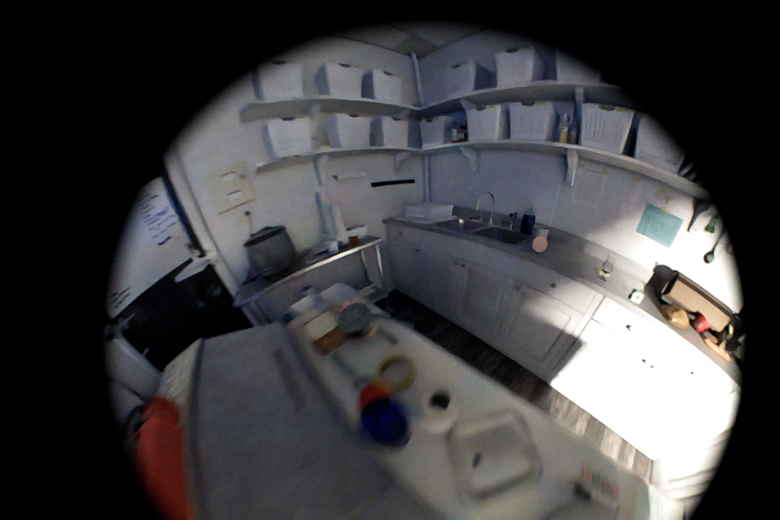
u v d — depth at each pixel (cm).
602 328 77.9
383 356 48.6
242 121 42.4
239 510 12.9
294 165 87.4
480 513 23.1
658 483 50.8
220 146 44.5
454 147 109.9
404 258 183.4
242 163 58.7
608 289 66.3
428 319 191.6
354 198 136.8
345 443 28.8
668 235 50.8
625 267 83.7
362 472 25.1
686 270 49.2
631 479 20.0
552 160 81.4
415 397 40.0
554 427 32.3
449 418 30.9
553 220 109.3
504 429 33.3
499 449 28.5
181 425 16.1
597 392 96.4
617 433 91.7
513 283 110.9
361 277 191.9
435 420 30.8
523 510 22.3
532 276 98.0
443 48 51.4
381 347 50.8
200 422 19.5
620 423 86.4
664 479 47.4
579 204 87.8
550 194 98.7
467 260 128.5
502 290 121.5
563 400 119.3
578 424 104.1
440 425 32.0
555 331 104.1
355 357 48.6
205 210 61.1
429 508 25.2
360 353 49.5
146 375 57.7
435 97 93.5
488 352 157.9
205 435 18.4
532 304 108.1
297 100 47.7
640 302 59.4
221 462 16.8
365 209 150.5
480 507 23.8
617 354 75.6
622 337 70.1
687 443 43.2
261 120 50.9
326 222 124.2
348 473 24.3
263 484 17.6
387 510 20.8
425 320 190.7
